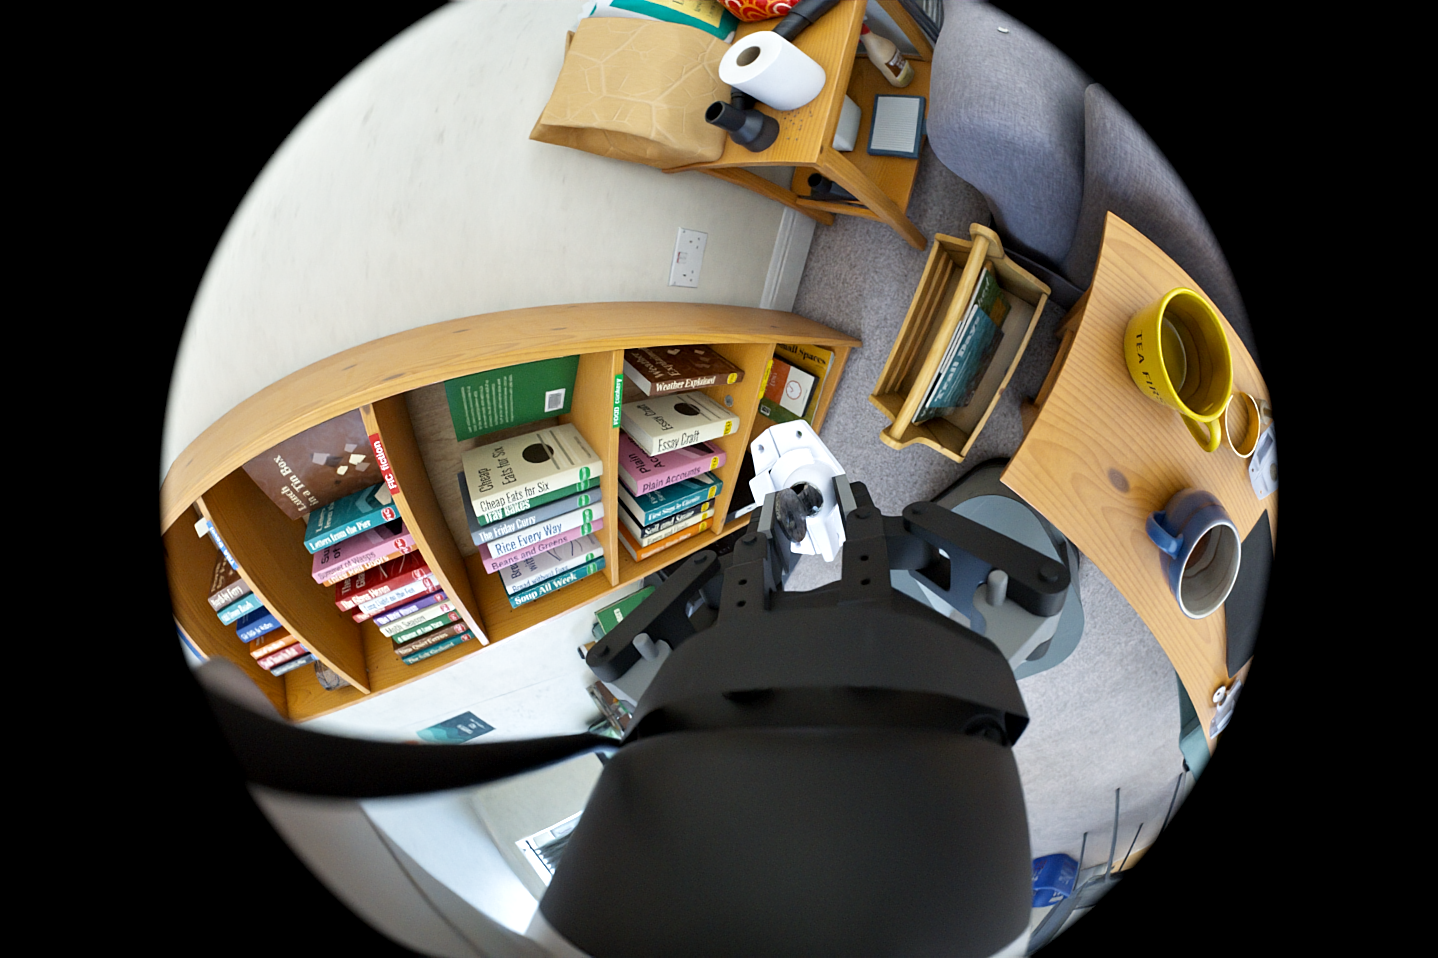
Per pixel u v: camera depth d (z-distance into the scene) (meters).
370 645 0.450
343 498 0.312
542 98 0.252
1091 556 0.181
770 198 0.652
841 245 0.807
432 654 0.504
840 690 0.055
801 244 0.856
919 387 0.470
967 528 0.078
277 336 0.169
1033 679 0.677
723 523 0.969
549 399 0.569
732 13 0.149
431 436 0.517
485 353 0.319
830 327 0.946
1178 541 0.074
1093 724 0.458
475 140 0.246
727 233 0.710
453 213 0.321
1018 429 0.630
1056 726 0.586
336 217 0.153
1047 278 0.358
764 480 0.168
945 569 0.093
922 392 0.472
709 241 0.698
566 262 0.530
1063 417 0.184
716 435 0.750
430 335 0.358
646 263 0.642
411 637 0.458
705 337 0.520
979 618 0.062
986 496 0.518
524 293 0.515
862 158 0.492
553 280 0.538
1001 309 0.487
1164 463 0.105
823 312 0.943
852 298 0.856
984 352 0.539
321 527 0.261
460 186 0.295
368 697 0.368
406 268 0.323
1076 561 0.521
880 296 0.792
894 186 0.483
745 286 0.863
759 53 0.180
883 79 0.313
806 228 0.823
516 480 0.491
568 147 0.362
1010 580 0.057
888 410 0.639
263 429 0.127
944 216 0.557
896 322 0.789
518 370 0.467
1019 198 0.203
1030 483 0.223
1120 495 0.150
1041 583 0.050
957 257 0.493
